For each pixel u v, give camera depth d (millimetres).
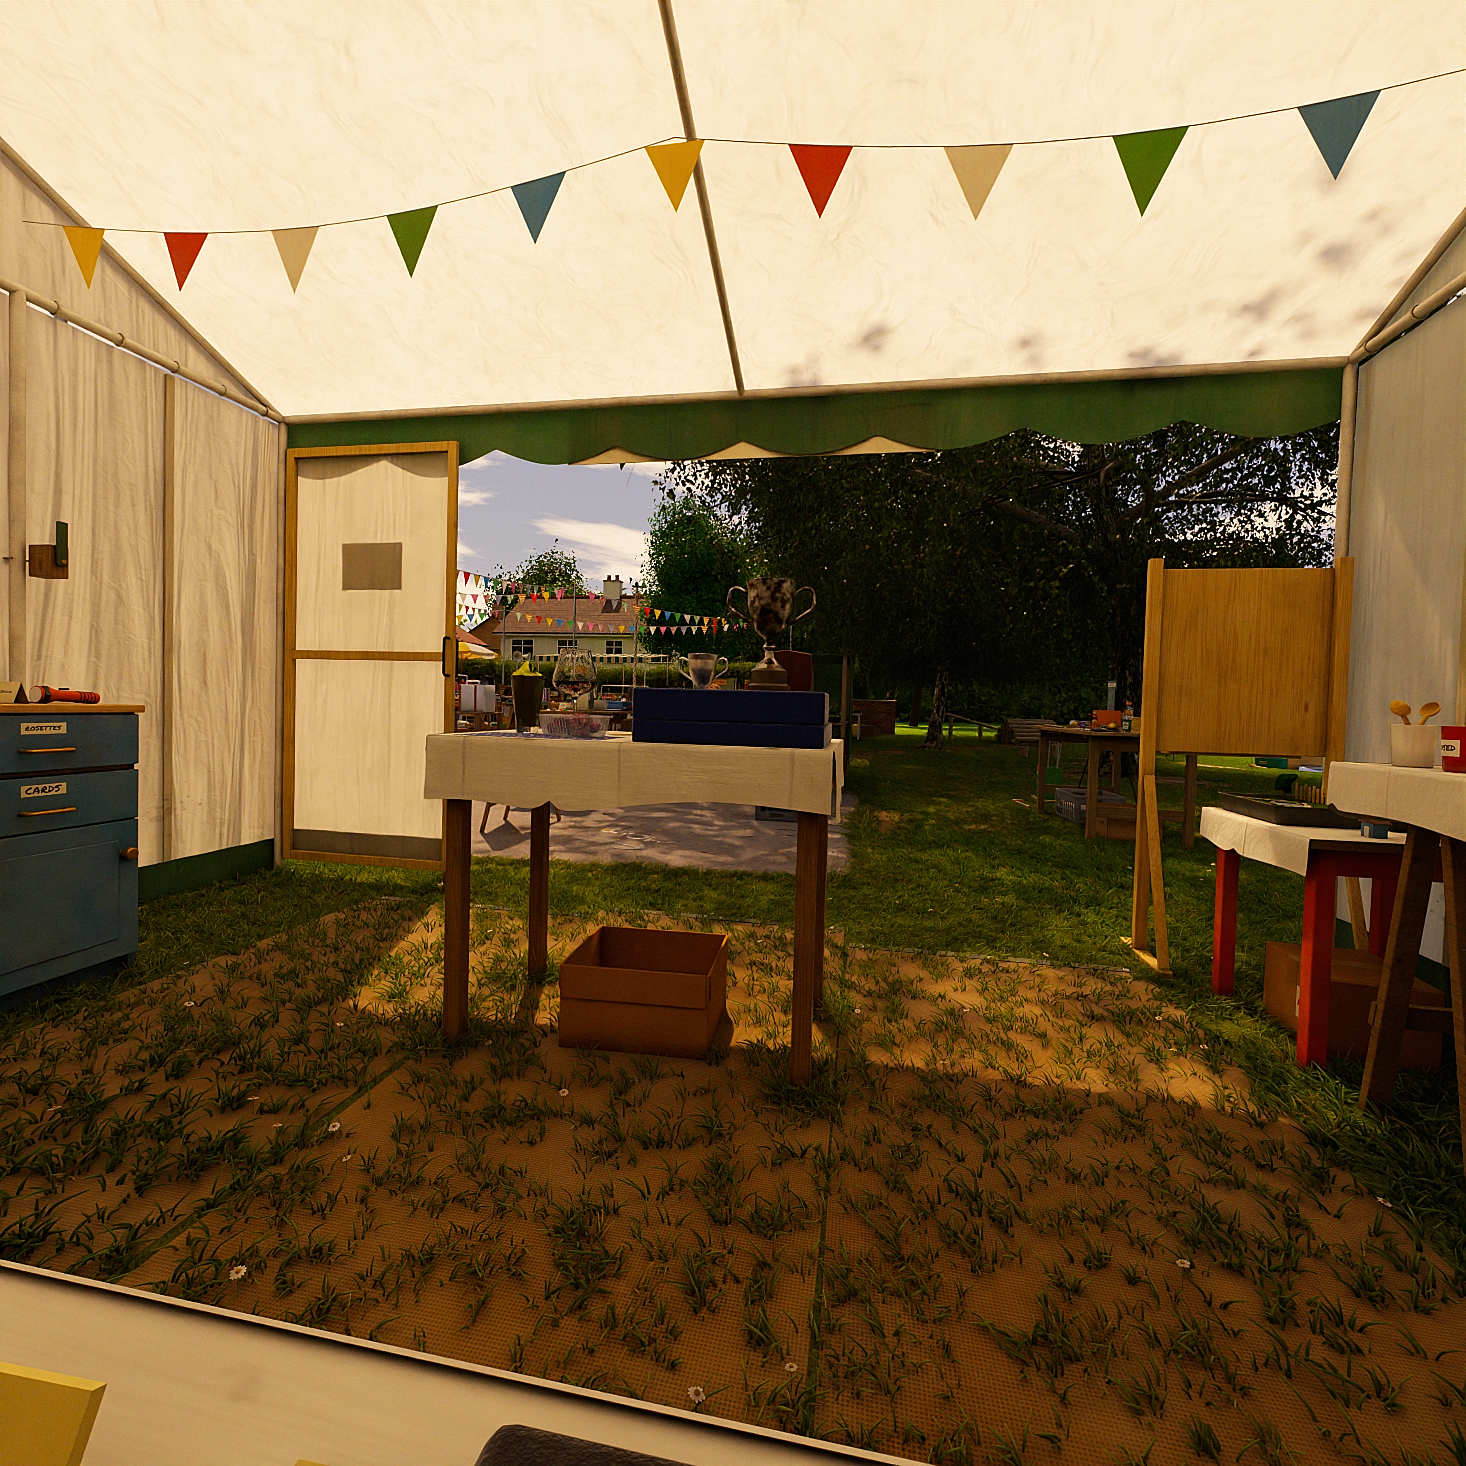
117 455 2487
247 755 3043
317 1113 1373
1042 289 2233
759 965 2219
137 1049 1596
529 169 2034
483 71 1819
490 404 2945
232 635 2956
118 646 2510
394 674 3083
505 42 1759
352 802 3135
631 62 1782
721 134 1917
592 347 2619
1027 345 2441
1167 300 2234
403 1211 1120
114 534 2485
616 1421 86
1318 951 1619
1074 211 1997
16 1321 97
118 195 2233
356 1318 925
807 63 1742
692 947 1919
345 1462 81
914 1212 1148
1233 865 2027
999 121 1808
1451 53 1611
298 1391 89
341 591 3123
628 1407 88
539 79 1827
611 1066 1580
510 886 3077
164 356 2638
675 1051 1627
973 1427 807
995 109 1785
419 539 3048
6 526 2170
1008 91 1747
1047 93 1742
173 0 1741
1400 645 2141
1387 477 2211
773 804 1444
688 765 1483
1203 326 2313
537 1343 896
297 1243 1049
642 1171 1232
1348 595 2250
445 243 2267
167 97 1945
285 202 2188
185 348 2717
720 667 23602
